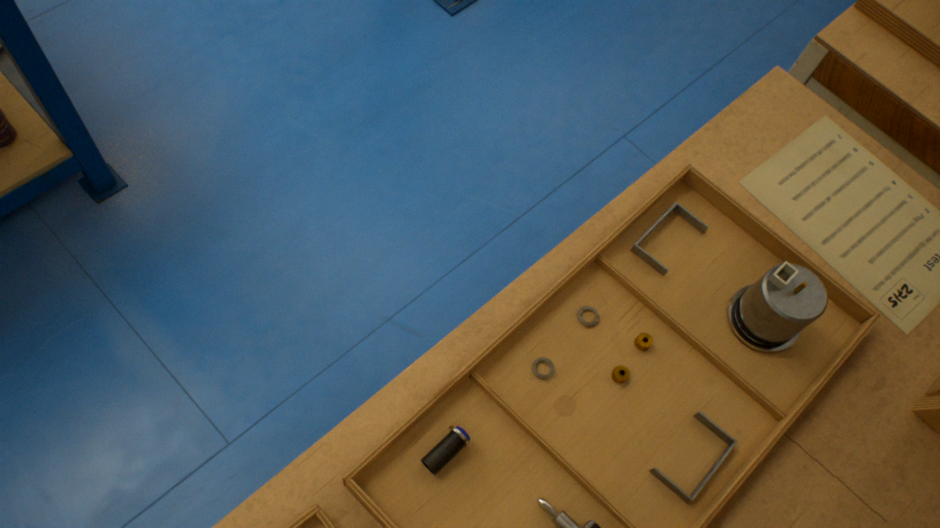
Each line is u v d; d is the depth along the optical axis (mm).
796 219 620
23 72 1252
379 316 1543
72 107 1375
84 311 1493
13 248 1535
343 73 1792
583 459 517
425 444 512
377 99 1769
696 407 540
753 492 523
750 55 1929
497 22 1900
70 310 1491
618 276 570
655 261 575
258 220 1610
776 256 598
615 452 521
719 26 1961
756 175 635
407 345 1523
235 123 1707
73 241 1553
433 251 1616
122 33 1783
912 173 651
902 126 702
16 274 1512
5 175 1419
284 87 1760
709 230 603
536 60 1860
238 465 1396
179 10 1827
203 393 1446
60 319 1482
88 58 1745
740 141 649
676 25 1949
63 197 1592
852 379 565
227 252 1573
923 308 596
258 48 1800
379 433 517
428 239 1627
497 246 1635
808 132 659
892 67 700
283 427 1433
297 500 494
